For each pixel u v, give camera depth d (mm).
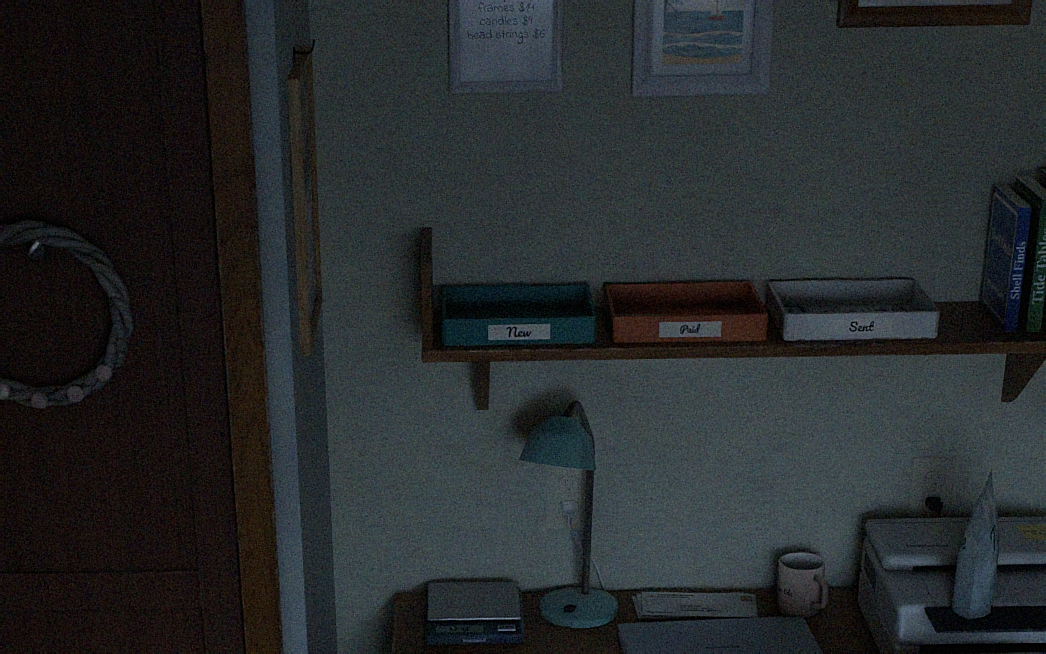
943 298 3189
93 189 2533
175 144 2497
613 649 3219
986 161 3085
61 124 2495
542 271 3180
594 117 3064
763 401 3276
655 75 3026
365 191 3125
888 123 3060
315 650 2971
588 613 3301
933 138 3070
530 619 3329
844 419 3288
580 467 3070
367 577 3440
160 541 2763
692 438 3309
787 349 3001
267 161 2490
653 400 3279
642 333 3013
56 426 2685
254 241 2524
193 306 2596
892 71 3023
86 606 2804
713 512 3371
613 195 3121
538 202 3128
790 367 3248
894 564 3139
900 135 3069
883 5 2971
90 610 2815
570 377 3263
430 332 3004
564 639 3257
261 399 2623
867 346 2996
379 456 3334
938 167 3091
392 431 3313
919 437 3301
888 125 3062
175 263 2569
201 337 2616
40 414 2678
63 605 2804
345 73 3040
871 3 2970
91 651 2846
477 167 3104
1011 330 3032
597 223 3142
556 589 3444
